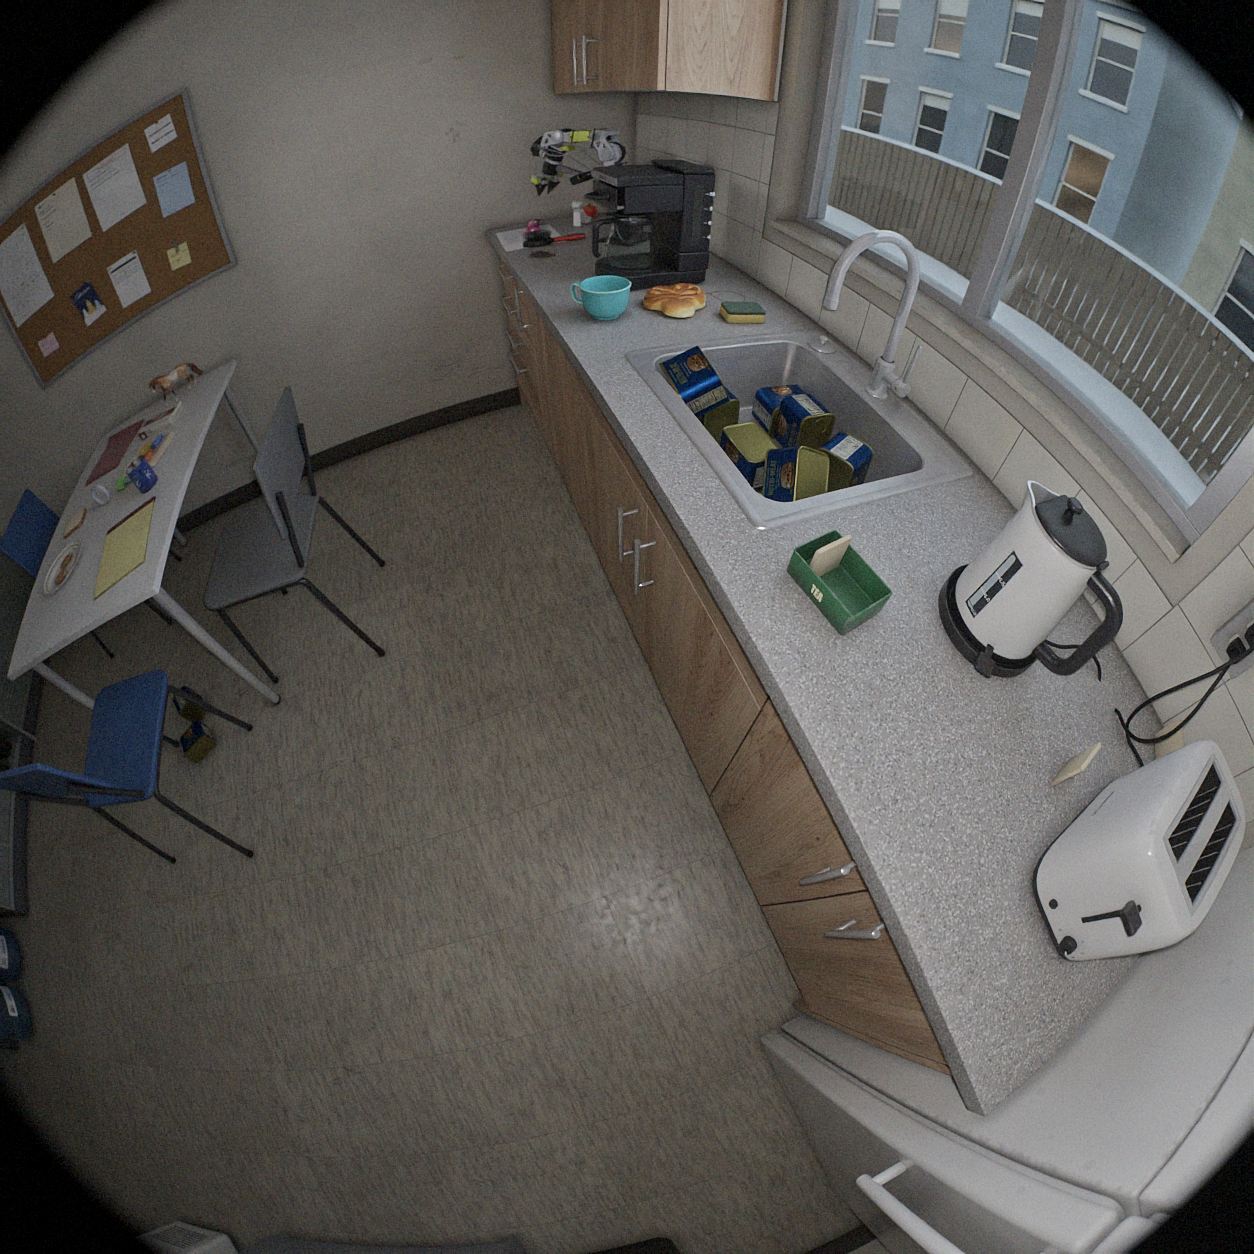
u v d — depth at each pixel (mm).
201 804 1286
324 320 1573
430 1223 656
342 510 1978
